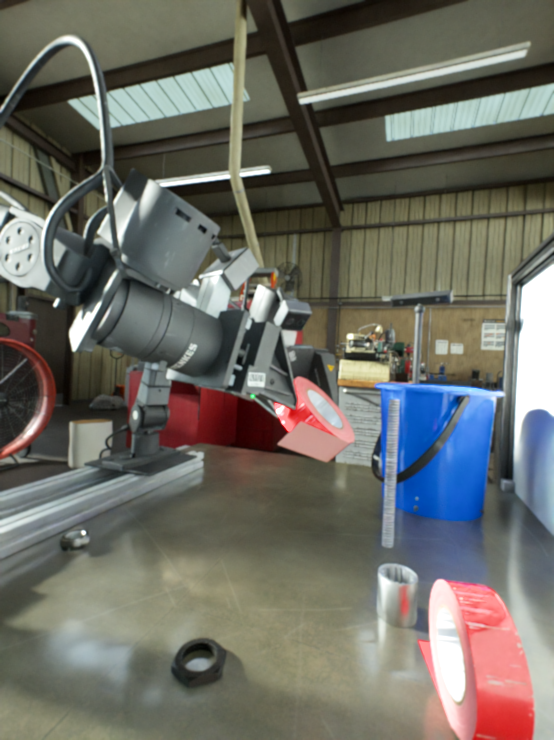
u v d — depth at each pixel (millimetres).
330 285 8365
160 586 490
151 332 288
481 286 7575
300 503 805
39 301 6983
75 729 305
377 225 8075
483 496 787
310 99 4562
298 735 306
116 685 344
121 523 668
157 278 273
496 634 295
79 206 7518
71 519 645
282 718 320
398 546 634
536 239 7283
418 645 411
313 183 7920
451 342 7557
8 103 396
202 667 366
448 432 708
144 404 881
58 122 6742
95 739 297
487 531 718
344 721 320
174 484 888
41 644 388
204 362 327
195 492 841
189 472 984
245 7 4015
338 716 324
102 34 4997
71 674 354
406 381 2568
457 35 4641
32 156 6840
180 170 7844
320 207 8706
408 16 4261
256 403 4114
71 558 549
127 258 268
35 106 6126
